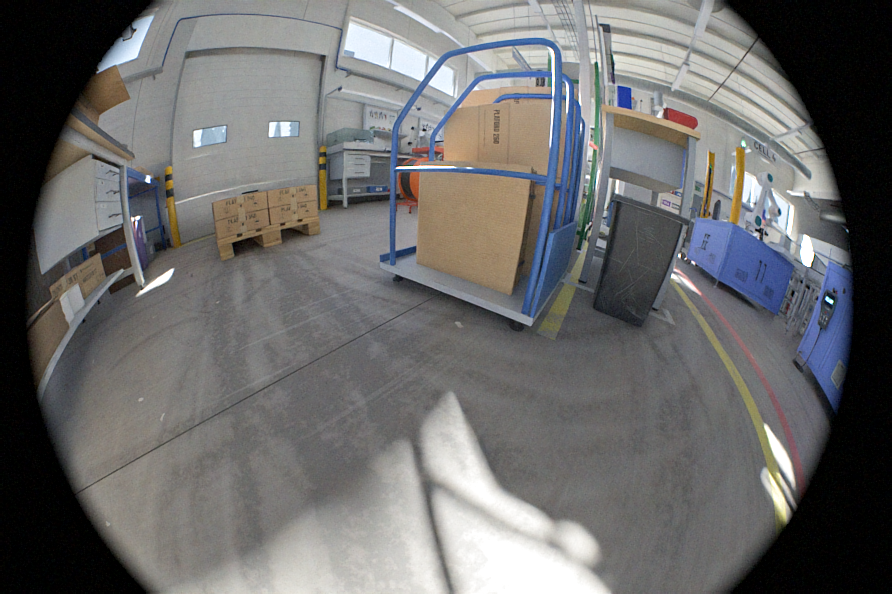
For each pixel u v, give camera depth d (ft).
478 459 1.067
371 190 12.135
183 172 4.638
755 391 0.901
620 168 2.819
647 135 2.240
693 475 0.621
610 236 2.268
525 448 1.116
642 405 1.281
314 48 5.941
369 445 1.099
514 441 1.163
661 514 0.518
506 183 1.908
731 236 3.849
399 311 2.375
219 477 0.651
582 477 0.899
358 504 0.789
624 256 2.172
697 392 1.246
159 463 0.471
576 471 0.940
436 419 1.299
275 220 4.397
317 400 1.316
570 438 1.144
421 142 8.673
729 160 8.757
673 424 1.046
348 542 0.605
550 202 1.528
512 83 21.556
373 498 0.831
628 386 1.479
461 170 1.862
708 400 1.119
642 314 2.222
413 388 1.509
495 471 0.999
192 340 1.523
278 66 5.632
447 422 1.284
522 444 1.142
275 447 0.952
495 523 0.741
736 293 5.058
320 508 0.725
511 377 1.637
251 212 3.854
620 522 0.591
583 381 1.576
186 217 5.433
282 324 1.993
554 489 0.867
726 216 11.125
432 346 1.920
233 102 5.048
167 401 0.872
